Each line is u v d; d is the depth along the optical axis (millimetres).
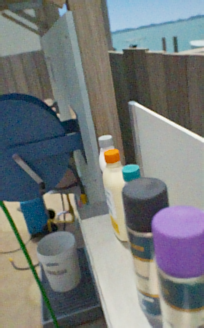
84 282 2400
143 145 708
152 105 1088
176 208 344
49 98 11241
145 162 727
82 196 1461
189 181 497
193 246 299
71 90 1180
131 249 424
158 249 322
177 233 303
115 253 602
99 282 539
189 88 785
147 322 450
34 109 1173
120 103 1547
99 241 646
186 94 807
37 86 10998
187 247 299
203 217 320
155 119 584
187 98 810
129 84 1308
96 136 1001
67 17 828
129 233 412
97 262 587
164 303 349
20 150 1195
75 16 863
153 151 645
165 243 307
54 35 1333
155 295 435
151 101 1088
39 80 10943
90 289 2322
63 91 1657
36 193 1295
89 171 1277
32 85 10948
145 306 455
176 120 912
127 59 1248
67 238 2458
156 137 604
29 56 10595
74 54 864
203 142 417
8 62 10508
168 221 325
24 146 1193
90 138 962
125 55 1262
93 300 2249
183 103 837
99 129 995
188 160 480
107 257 596
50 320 2119
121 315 468
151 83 1044
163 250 314
